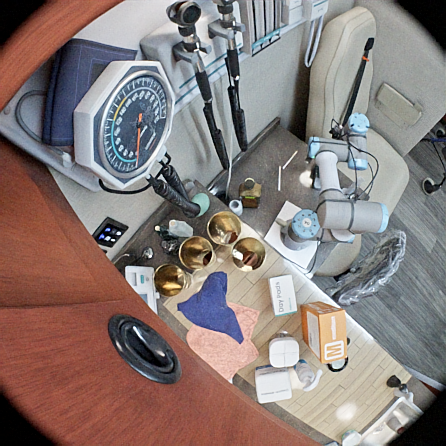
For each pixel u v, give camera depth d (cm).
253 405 22.1
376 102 112.3
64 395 6.6
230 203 92.5
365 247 157.8
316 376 51.7
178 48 30.4
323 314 49.2
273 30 46.4
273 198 99.6
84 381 8.3
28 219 18.7
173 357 16.6
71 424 5.5
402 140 116.9
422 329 133.9
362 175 123.6
